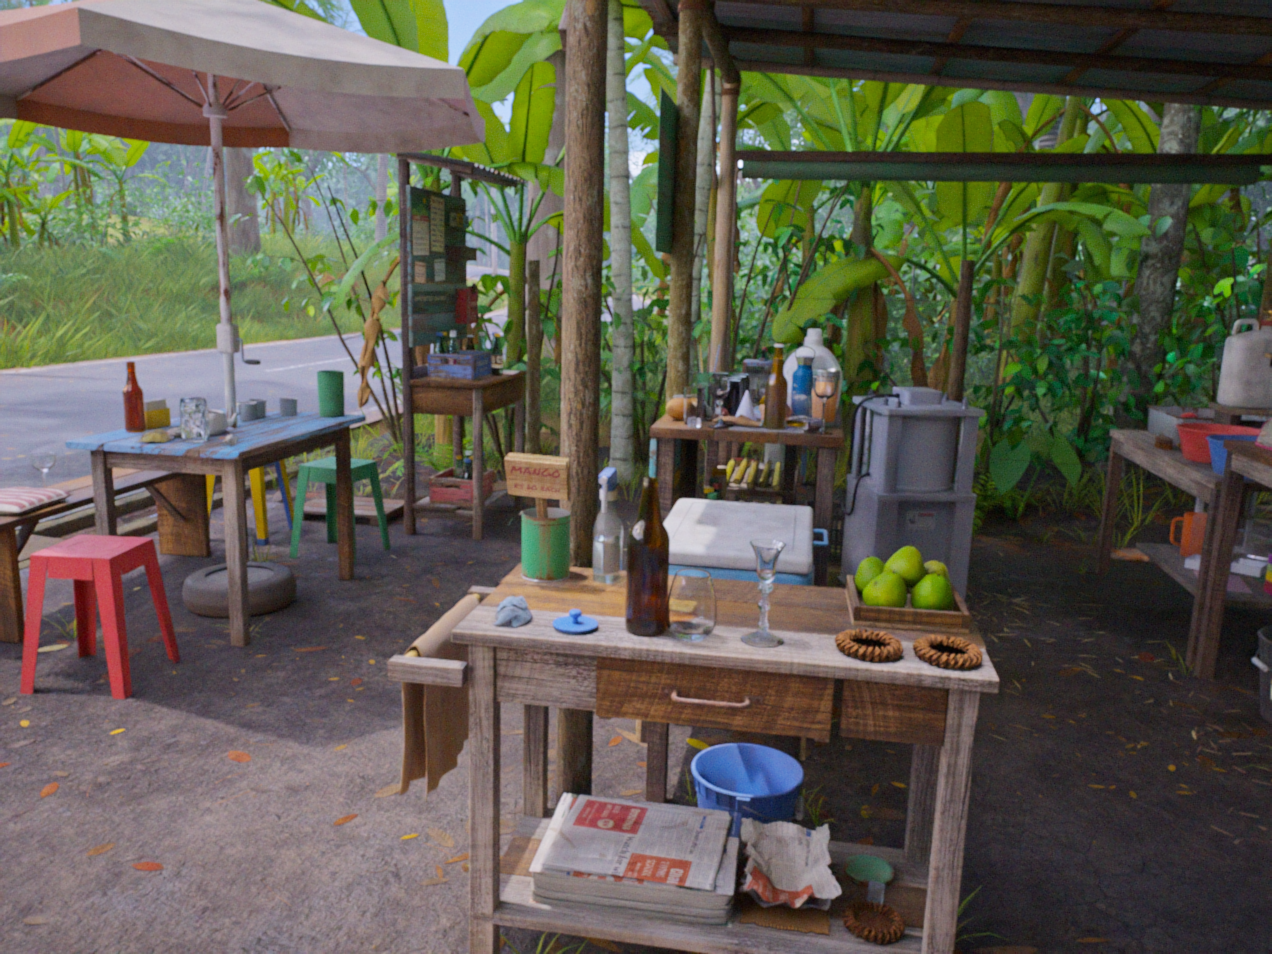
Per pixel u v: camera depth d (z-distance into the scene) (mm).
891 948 1768
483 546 5040
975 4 3453
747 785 2483
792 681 1639
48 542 4653
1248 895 2309
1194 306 5831
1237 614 4339
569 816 2025
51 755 2784
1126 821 2611
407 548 4961
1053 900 2263
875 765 2868
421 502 5245
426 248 5107
